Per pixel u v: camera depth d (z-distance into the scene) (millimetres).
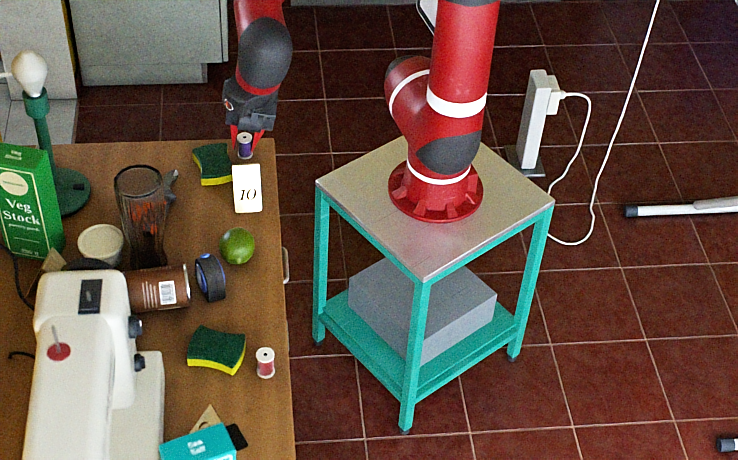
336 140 3442
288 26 3839
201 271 1945
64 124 3430
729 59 3837
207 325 1940
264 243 2082
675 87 3712
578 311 3010
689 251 3188
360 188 2473
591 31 3909
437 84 1965
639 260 3153
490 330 2755
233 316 1957
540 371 2863
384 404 2767
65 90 3492
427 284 2323
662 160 3454
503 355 2893
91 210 2119
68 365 1509
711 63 3815
